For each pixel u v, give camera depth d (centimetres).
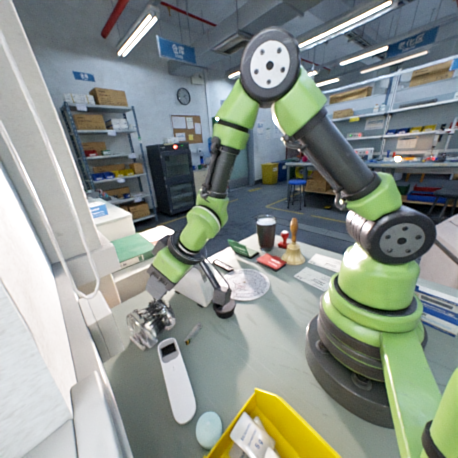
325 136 24.2
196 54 317.3
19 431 15.8
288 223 314.0
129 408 35.6
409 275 26.8
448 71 287.7
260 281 63.7
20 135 44.6
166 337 48.0
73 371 25.5
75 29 288.5
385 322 28.0
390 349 26.6
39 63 272.5
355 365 31.3
